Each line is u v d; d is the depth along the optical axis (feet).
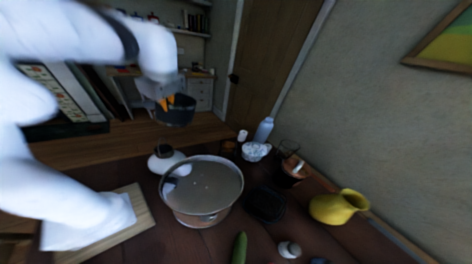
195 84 6.391
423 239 2.396
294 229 1.526
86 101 5.174
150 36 0.801
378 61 2.165
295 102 3.581
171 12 5.223
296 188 1.974
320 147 3.411
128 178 1.721
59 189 0.762
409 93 2.015
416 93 1.964
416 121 2.044
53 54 0.543
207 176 1.185
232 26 4.599
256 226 1.493
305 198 1.863
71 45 0.550
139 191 1.563
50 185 0.736
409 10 1.799
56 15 0.491
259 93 4.563
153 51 0.859
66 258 1.066
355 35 2.282
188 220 1.381
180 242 1.286
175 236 1.317
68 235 1.010
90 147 4.766
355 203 1.377
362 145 2.687
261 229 1.476
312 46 2.850
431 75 1.819
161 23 5.331
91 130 5.426
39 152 4.315
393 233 2.555
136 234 1.286
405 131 2.166
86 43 0.578
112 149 4.842
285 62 3.454
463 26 1.534
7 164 0.757
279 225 1.536
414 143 2.129
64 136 4.973
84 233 1.033
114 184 1.633
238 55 4.814
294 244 1.216
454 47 1.613
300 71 3.218
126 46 0.670
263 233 1.448
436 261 2.281
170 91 1.213
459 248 2.094
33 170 0.766
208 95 7.148
